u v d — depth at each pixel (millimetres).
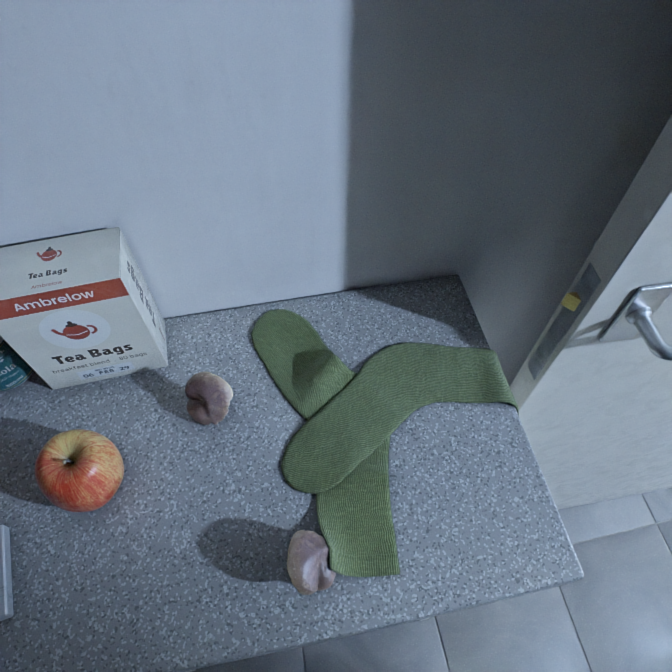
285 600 455
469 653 1198
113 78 383
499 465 527
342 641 1211
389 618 448
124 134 423
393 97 445
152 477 517
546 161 542
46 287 448
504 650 1201
